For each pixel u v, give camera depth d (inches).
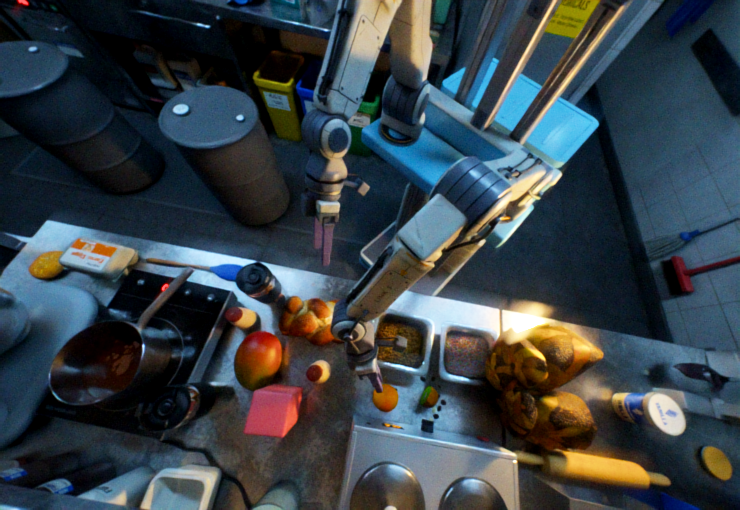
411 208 48.01
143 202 71.44
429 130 30.55
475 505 18.86
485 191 11.83
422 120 27.21
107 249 26.85
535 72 46.93
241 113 49.71
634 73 94.26
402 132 28.78
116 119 60.73
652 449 26.88
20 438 21.94
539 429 22.35
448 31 57.81
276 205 68.03
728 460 26.76
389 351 26.94
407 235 13.01
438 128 29.46
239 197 58.95
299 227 73.18
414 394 26.71
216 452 23.12
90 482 19.77
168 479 20.85
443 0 53.18
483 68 24.95
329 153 15.32
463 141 28.27
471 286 71.20
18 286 27.06
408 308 30.41
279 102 73.26
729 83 65.20
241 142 48.77
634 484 23.68
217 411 24.38
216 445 23.33
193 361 23.68
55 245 29.20
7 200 67.64
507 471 20.37
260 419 18.54
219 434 23.68
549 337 22.90
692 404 27.63
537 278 74.39
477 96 32.92
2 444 20.84
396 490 18.75
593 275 76.78
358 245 72.82
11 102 47.10
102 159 61.15
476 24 43.15
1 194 68.15
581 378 29.13
